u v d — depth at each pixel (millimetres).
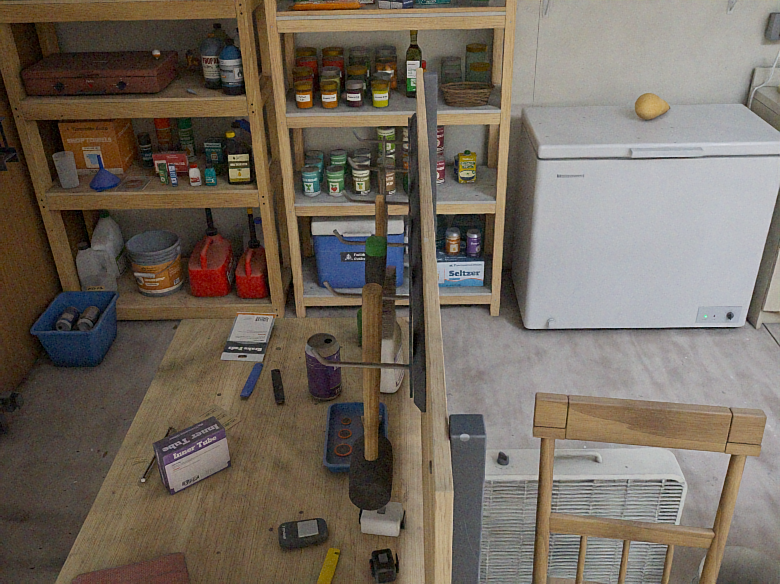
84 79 2865
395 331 1416
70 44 3216
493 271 3250
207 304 3317
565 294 3120
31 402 2905
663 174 2846
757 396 2832
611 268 3054
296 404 1432
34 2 2685
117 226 3543
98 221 3490
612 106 3194
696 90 3269
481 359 3080
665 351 3098
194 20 3157
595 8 3105
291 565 1108
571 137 2865
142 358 3143
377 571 1061
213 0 2671
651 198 2896
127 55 3045
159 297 3380
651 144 2788
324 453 1278
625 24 3135
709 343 3140
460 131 3380
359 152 3306
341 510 1198
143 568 1102
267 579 1087
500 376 2977
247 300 3338
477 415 531
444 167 3225
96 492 2483
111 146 3165
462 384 2938
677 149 2770
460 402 2843
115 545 1148
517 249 3389
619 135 2872
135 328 3345
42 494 2481
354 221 3205
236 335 1612
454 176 3324
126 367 3090
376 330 911
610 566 1908
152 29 3179
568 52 3197
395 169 1263
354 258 3284
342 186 3151
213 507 1210
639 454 1809
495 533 1852
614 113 3110
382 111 2908
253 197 3052
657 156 2771
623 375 2964
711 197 2890
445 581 517
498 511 1814
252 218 3313
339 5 2779
